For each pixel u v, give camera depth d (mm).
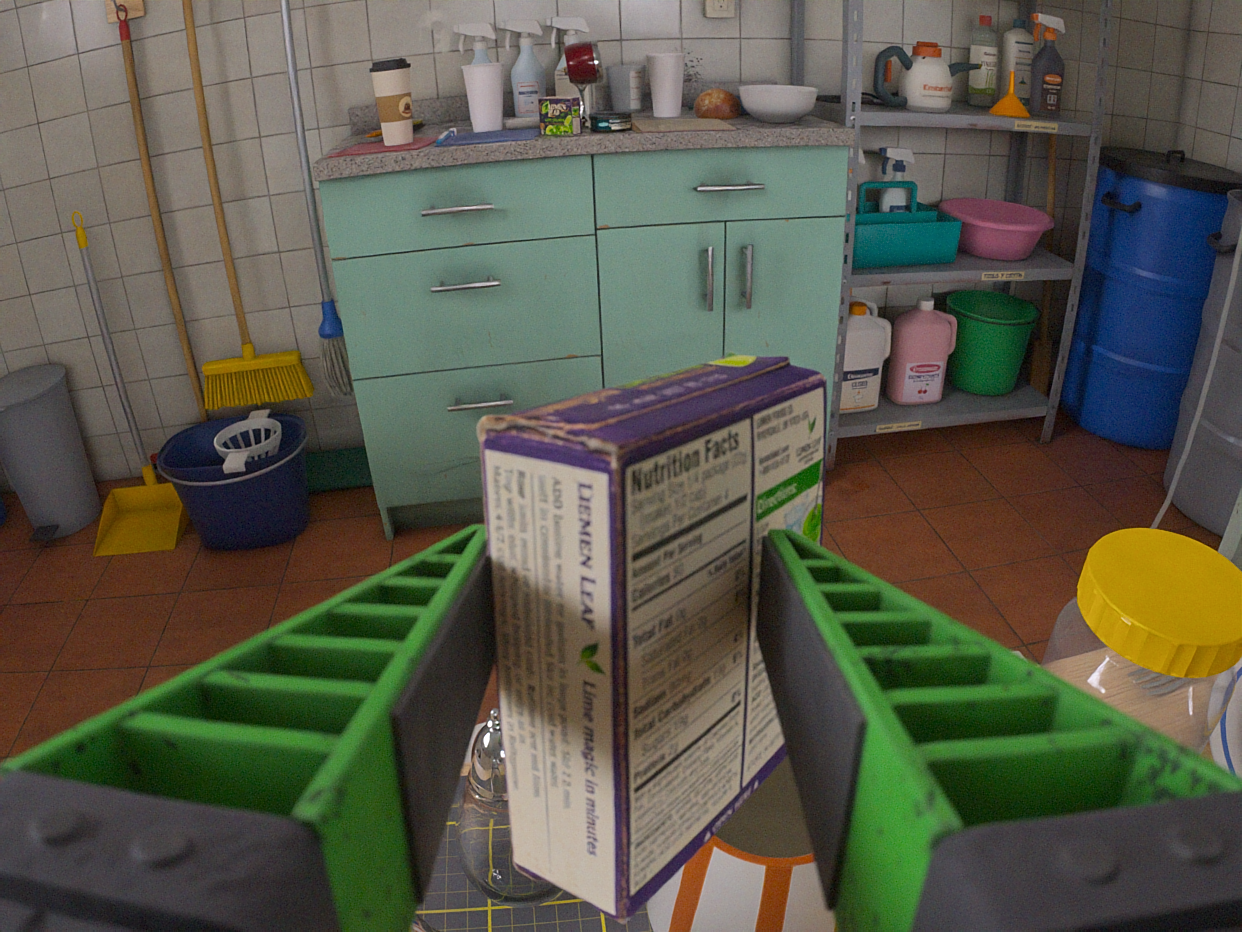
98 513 2022
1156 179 1771
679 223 1618
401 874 79
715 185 1578
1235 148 1894
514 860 142
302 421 1907
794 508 154
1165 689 414
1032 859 52
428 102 1833
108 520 1952
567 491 113
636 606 115
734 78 1921
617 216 1583
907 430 2258
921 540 1798
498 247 1579
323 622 100
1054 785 68
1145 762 66
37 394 1752
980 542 1777
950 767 67
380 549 1857
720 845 270
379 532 1918
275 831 56
